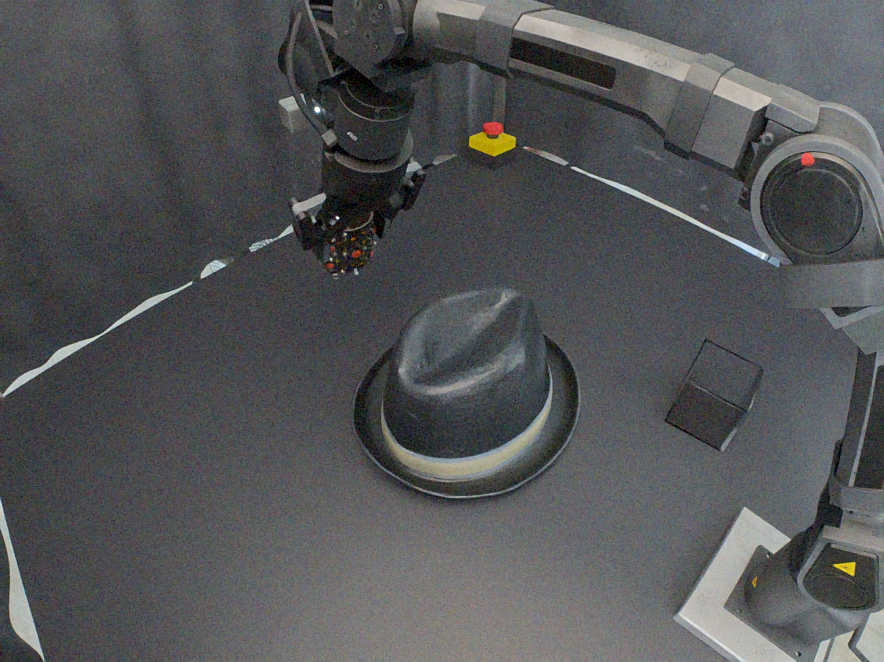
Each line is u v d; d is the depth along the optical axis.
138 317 0.704
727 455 0.518
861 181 0.157
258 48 0.651
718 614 0.378
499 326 0.526
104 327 0.680
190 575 0.434
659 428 0.550
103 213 0.612
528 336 0.499
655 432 0.547
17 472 0.503
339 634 0.401
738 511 0.468
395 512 0.489
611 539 0.460
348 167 0.389
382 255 0.793
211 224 0.752
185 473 0.518
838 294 0.186
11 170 0.480
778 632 0.352
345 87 0.346
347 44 0.305
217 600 0.418
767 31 0.591
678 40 0.710
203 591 0.424
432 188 0.945
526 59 0.247
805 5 0.536
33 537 0.446
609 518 0.476
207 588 0.426
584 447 0.537
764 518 0.458
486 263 0.774
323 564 0.449
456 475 0.509
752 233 0.795
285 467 0.526
